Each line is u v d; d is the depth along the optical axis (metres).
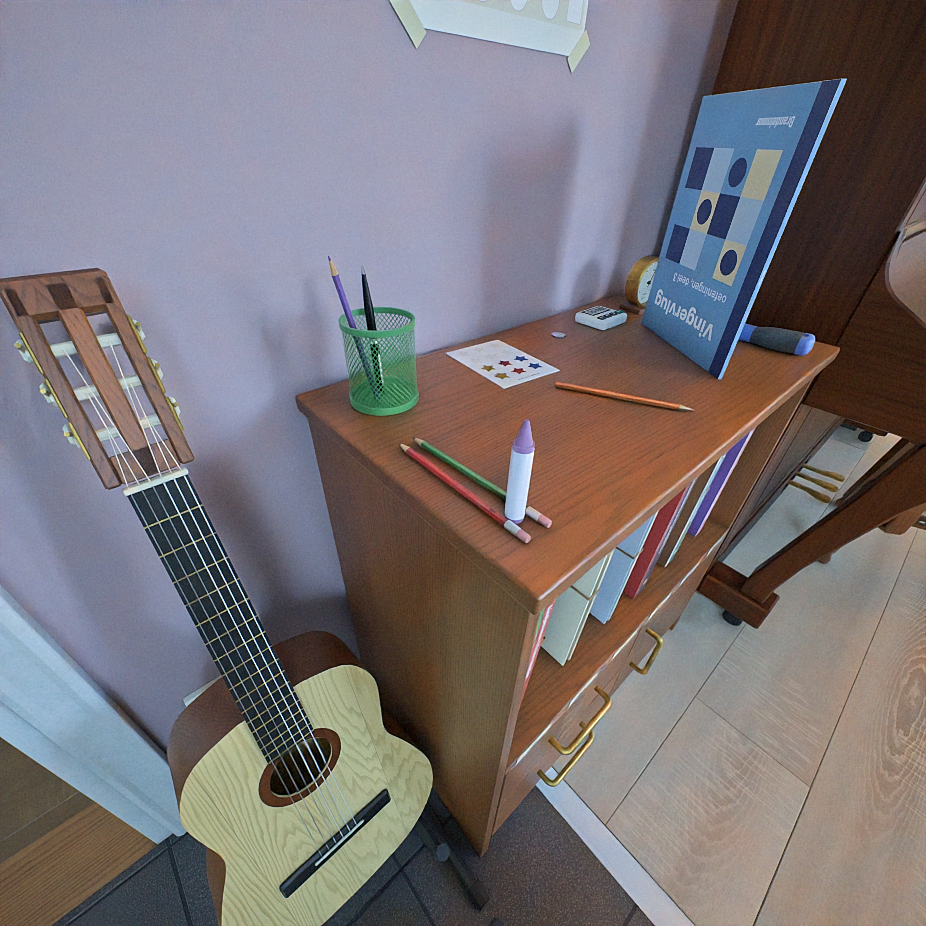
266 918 0.577
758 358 0.652
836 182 0.686
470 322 0.698
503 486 0.400
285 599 0.714
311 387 0.566
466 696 0.514
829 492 1.638
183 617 0.601
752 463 0.840
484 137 0.562
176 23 0.341
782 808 0.853
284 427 0.567
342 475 0.543
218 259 0.432
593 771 0.897
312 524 0.677
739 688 1.040
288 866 0.580
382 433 0.467
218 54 0.365
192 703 0.526
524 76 0.559
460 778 0.679
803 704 1.013
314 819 0.589
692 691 1.032
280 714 0.500
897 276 0.764
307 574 0.721
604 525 0.362
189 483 0.386
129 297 0.401
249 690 0.473
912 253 0.814
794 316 0.791
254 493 0.583
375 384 0.502
